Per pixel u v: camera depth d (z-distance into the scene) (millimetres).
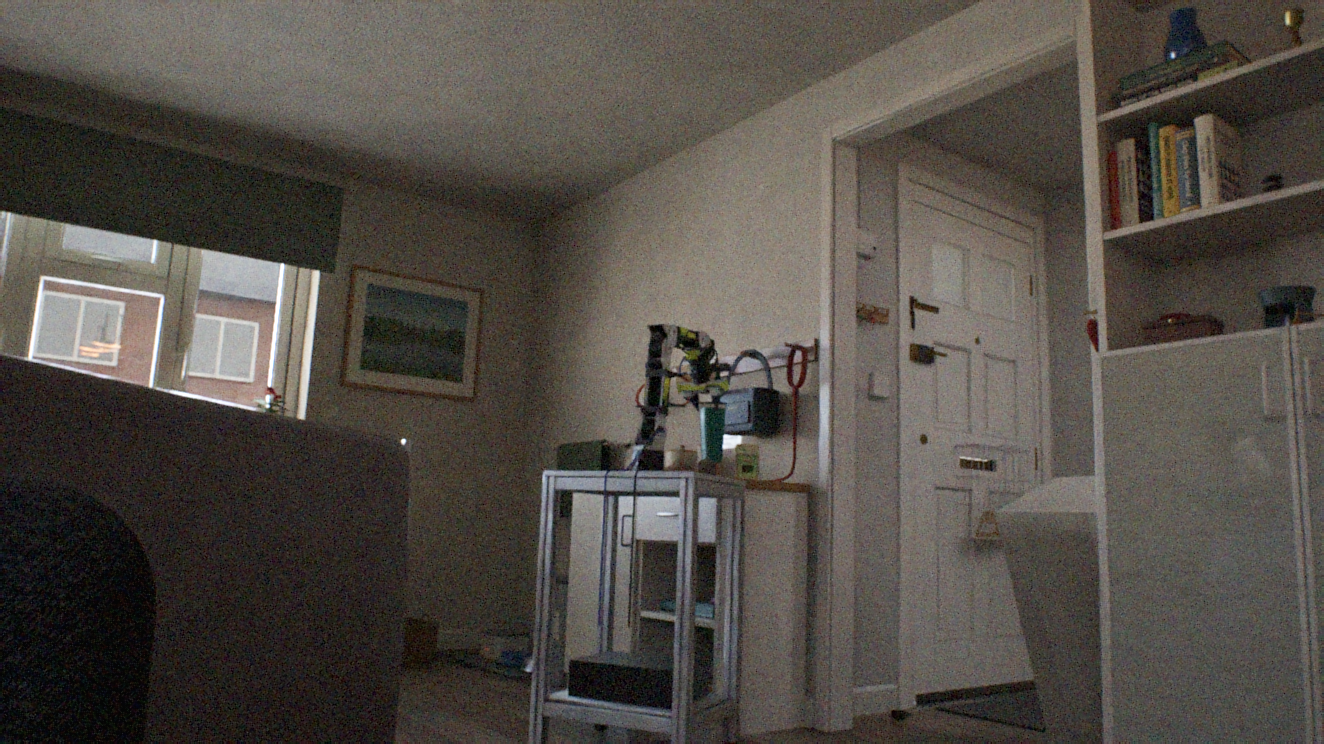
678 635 2394
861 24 2985
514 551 4826
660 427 2721
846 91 3261
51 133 3703
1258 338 1789
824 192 3266
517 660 4028
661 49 3195
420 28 3110
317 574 966
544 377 4832
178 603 767
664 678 2469
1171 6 2301
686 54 3223
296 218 4264
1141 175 2111
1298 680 1656
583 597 3467
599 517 3447
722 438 3115
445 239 4788
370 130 3946
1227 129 2010
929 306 3733
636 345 4157
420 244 4703
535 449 4812
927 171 3838
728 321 3642
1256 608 1730
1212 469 1829
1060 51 2606
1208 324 1943
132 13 3055
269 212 4193
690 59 3256
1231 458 1802
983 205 4030
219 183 4077
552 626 2593
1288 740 1655
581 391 4503
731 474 3509
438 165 4312
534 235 5107
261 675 874
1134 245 2133
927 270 3766
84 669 286
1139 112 2089
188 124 3936
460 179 4479
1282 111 2046
